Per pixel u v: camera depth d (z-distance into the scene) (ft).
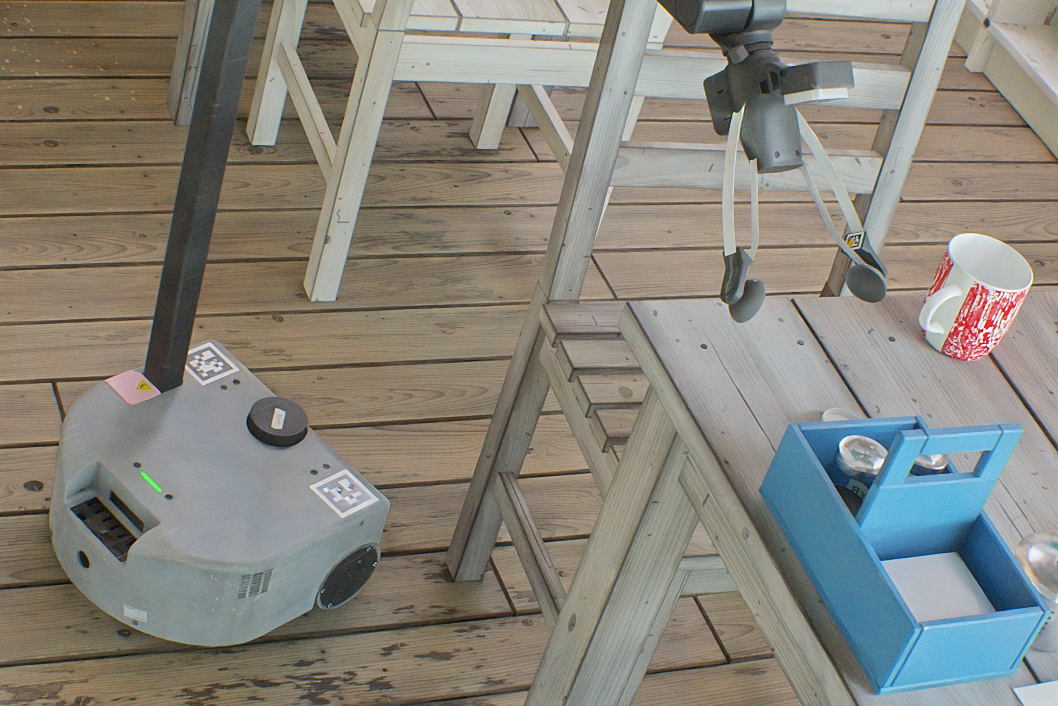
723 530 5.794
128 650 7.687
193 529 7.527
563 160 9.987
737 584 5.733
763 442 5.575
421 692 7.917
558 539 8.796
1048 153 12.612
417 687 7.932
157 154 10.158
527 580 8.540
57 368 8.776
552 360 7.544
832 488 5.104
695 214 10.994
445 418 9.199
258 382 8.251
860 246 5.818
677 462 5.980
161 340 7.920
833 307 6.169
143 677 7.607
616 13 6.935
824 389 5.832
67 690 7.460
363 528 7.884
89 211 9.671
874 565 4.925
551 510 8.908
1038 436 5.939
